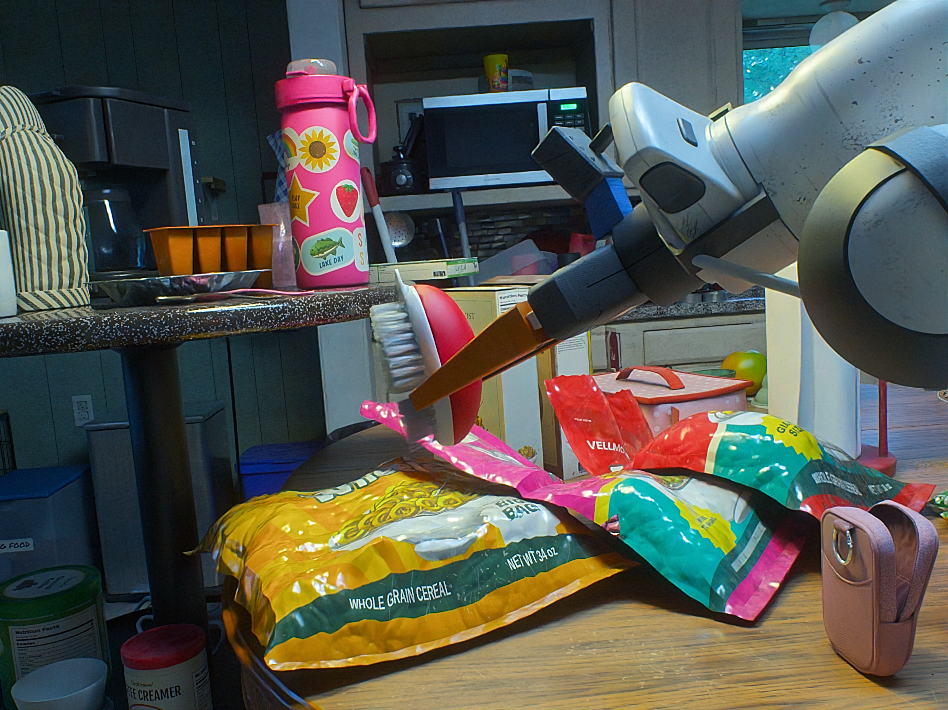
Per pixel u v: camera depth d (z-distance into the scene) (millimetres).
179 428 1222
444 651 743
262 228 1329
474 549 783
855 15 3108
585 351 1258
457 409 563
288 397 3214
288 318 930
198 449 2874
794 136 420
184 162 1422
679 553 787
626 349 2615
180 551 1228
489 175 2699
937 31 385
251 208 3124
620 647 727
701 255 436
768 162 425
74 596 1217
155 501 1211
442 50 2982
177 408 1219
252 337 3182
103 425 2850
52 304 1111
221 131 3087
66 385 3182
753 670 673
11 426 3194
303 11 2353
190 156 1438
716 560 790
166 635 1084
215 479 2949
